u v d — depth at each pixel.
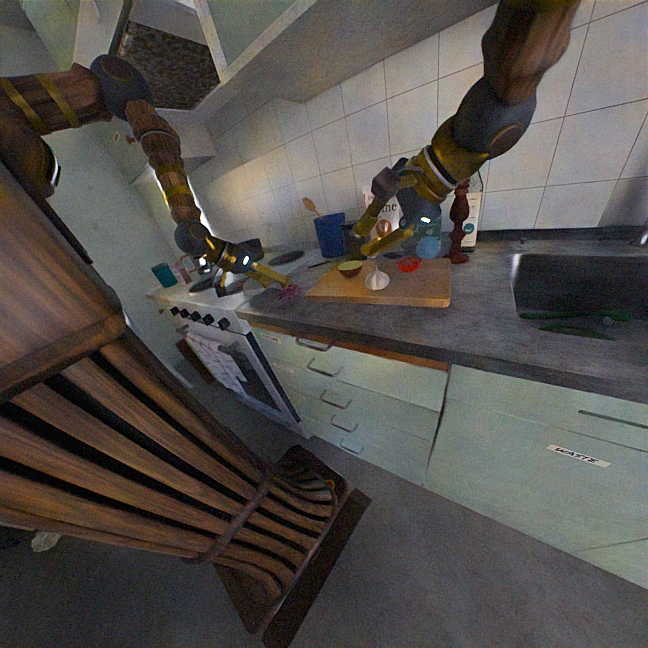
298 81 0.531
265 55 0.399
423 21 0.393
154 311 1.881
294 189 0.906
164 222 1.690
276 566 0.521
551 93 0.408
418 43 0.463
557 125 0.432
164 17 0.384
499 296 0.398
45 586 0.787
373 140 0.648
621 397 0.222
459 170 0.206
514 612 0.538
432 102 0.521
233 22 0.386
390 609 0.604
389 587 0.647
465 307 0.393
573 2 0.099
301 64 0.459
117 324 0.168
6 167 0.133
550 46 0.117
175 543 0.291
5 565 0.873
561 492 0.406
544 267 0.522
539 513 0.496
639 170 0.404
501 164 0.528
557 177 0.484
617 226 0.475
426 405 0.467
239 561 0.431
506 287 0.418
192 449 0.285
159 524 0.267
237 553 0.404
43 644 0.642
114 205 1.499
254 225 1.167
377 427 0.660
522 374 0.276
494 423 0.391
